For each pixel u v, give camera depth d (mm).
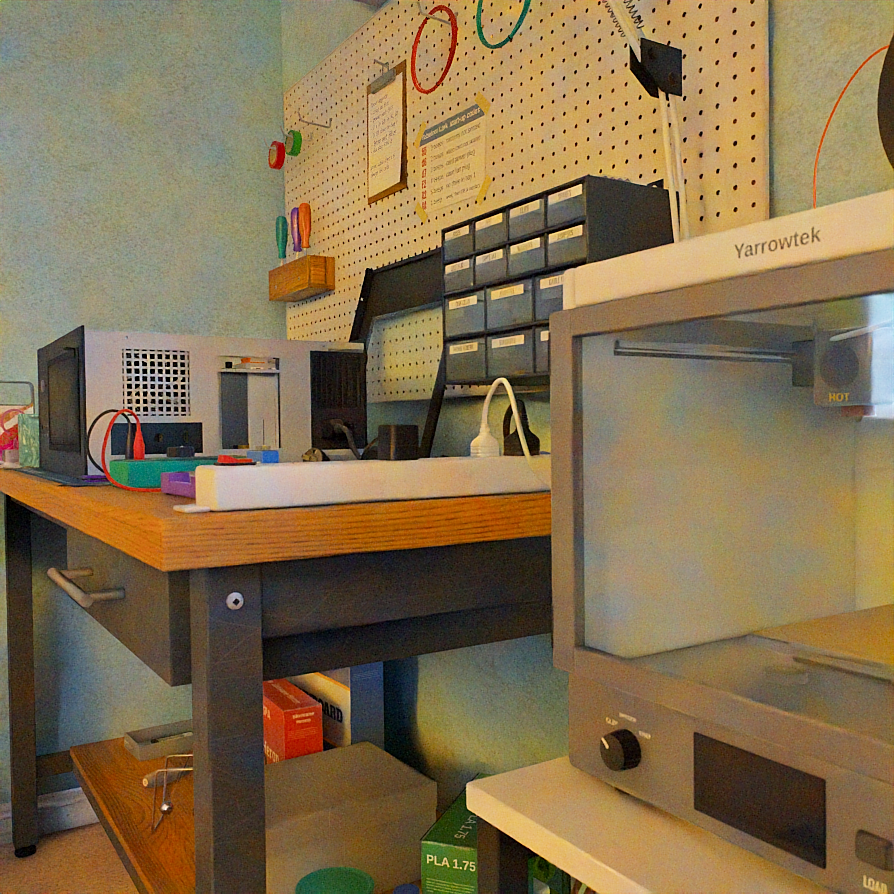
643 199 1066
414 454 769
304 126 2067
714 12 1047
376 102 1756
